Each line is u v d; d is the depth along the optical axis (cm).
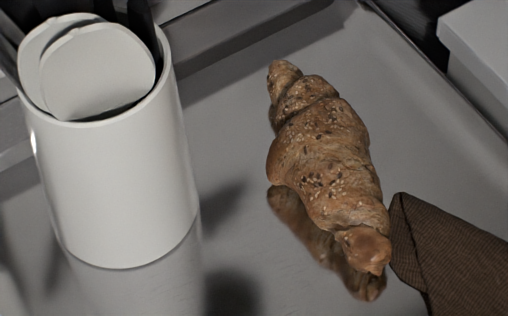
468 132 64.3
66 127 49.6
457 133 64.5
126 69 49.0
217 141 64.9
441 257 57.7
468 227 58.3
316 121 59.6
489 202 61.4
